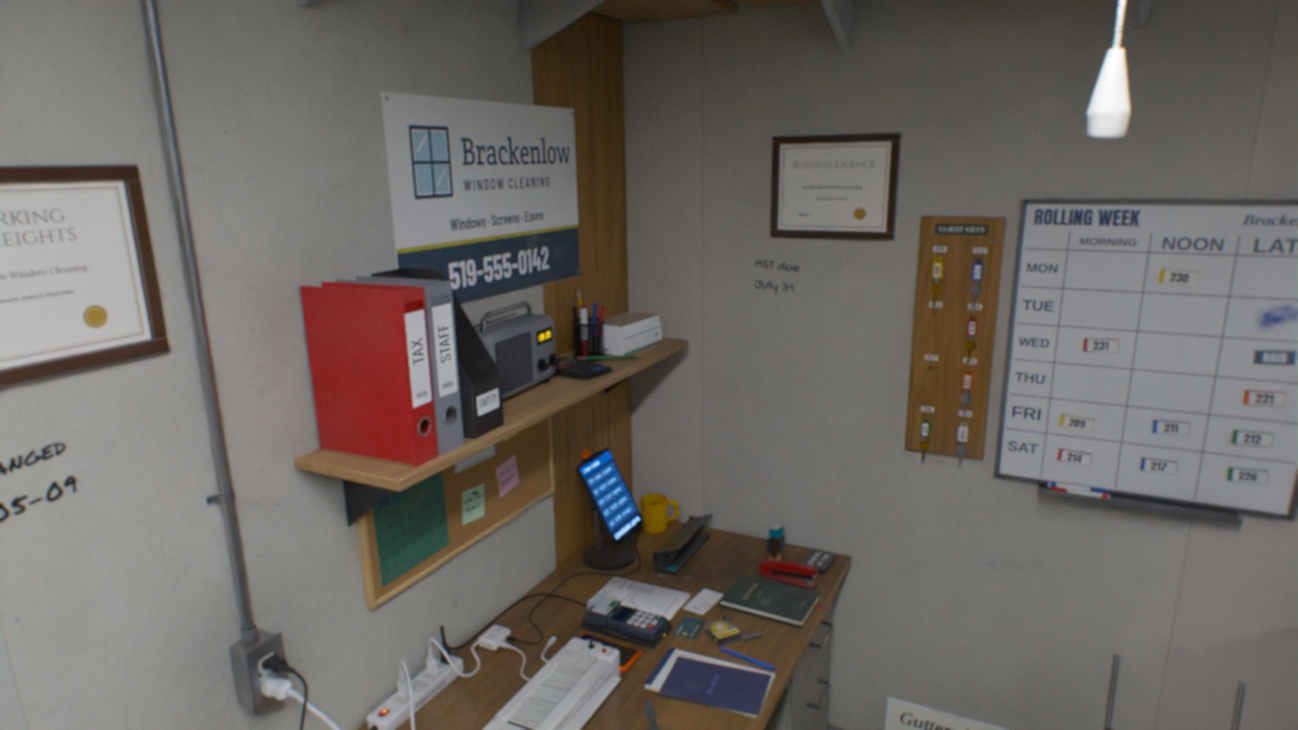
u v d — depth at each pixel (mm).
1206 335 1742
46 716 1060
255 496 1312
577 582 2096
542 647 1817
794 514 2307
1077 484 1932
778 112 2060
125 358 1088
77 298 1034
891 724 2298
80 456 1065
